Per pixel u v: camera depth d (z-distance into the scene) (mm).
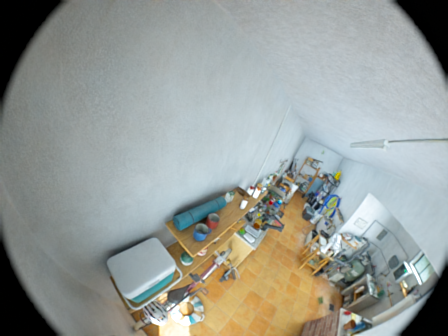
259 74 740
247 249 1740
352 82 419
